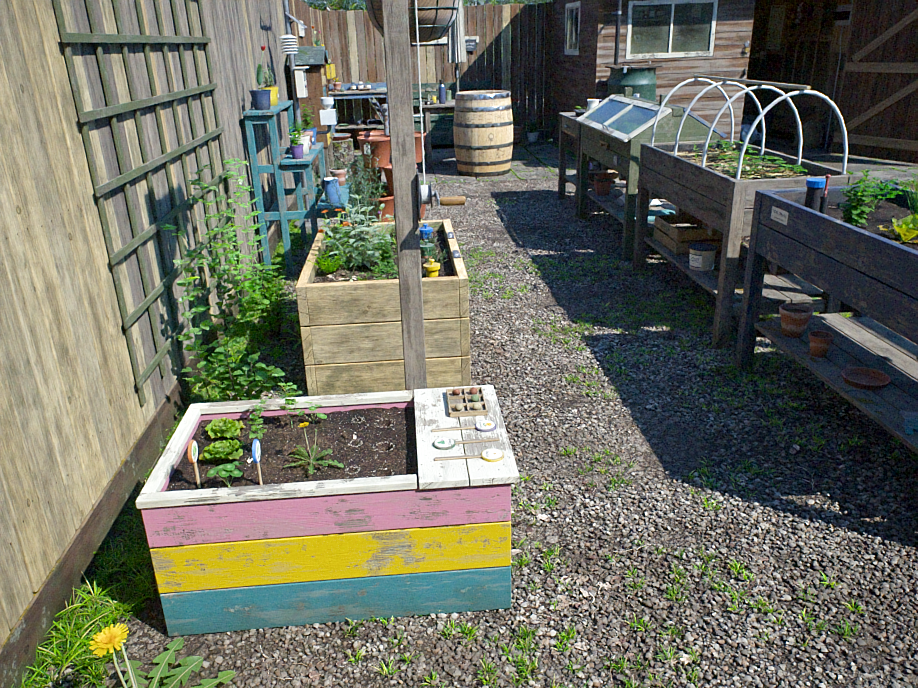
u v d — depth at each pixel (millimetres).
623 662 1817
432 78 10720
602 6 8145
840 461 2636
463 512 1877
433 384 3205
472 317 4106
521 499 2446
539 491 2527
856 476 2559
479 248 5442
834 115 9248
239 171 4504
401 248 2219
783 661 1822
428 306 3071
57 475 2031
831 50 9147
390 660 1855
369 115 10842
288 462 2009
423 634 1933
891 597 2008
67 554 2060
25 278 1920
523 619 1963
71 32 2288
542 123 11075
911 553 2167
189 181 3156
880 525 2290
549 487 2530
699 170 3697
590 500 2468
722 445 2770
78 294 2224
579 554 2216
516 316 4098
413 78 10700
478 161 8243
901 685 1743
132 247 2599
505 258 5207
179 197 3273
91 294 2312
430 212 6685
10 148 1892
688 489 2510
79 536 2136
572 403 3121
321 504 1835
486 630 1941
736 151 4459
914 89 7893
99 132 2451
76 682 1809
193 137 3547
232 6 4607
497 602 1992
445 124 10467
